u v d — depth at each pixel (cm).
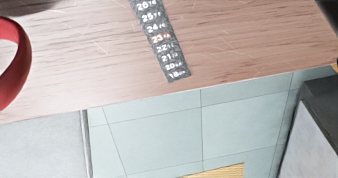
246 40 21.7
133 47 20.5
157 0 18.5
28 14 17.7
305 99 124.7
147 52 20.9
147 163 153.3
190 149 151.7
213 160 161.5
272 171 180.2
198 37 20.9
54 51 19.6
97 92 22.5
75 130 63.8
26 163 66.7
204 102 131.4
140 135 138.4
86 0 17.8
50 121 60.1
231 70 23.3
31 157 66.1
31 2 17.3
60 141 64.7
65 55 20.0
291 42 22.5
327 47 23.4
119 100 23.4
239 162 167.2
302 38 22.4
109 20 18.9
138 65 21.5
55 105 22.6
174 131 140.6
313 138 119.3
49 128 61.3
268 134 154.8
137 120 131.7
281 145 163.6
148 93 23.4
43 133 62.0
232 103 134.9
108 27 19.2
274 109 142.6
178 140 145.4
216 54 22.1
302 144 129.8
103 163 147.4
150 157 150.5
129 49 20.5
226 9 19.8
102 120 128.1
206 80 23.6
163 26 19.8
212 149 154.8
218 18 20.1
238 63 23.0
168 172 161.8
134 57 21.0
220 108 135.6
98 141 136.4
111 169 151.7
